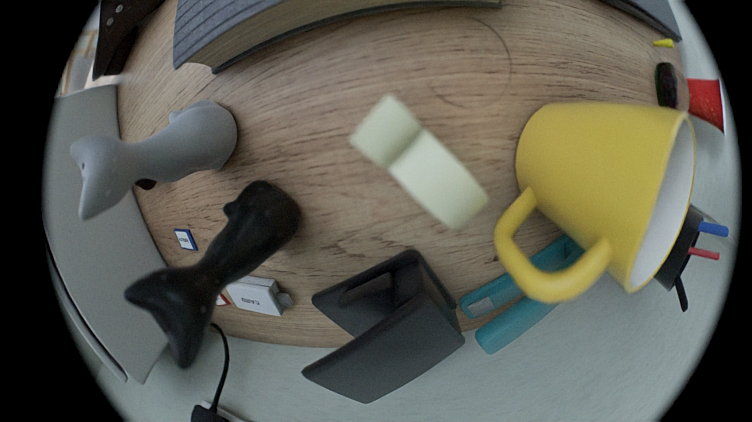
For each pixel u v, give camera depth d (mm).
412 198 131
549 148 85
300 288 160
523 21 88
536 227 140
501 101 109
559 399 79
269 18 73
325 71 104
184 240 146
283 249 146
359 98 110
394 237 141
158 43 77
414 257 139
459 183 70
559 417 64
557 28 87
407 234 140
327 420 114
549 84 103
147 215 140
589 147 59
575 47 90
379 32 96
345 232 140
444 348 117
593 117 60
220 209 135
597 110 60
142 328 87
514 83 105
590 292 160
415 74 105
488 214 135
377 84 107
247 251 88
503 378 124
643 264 52
